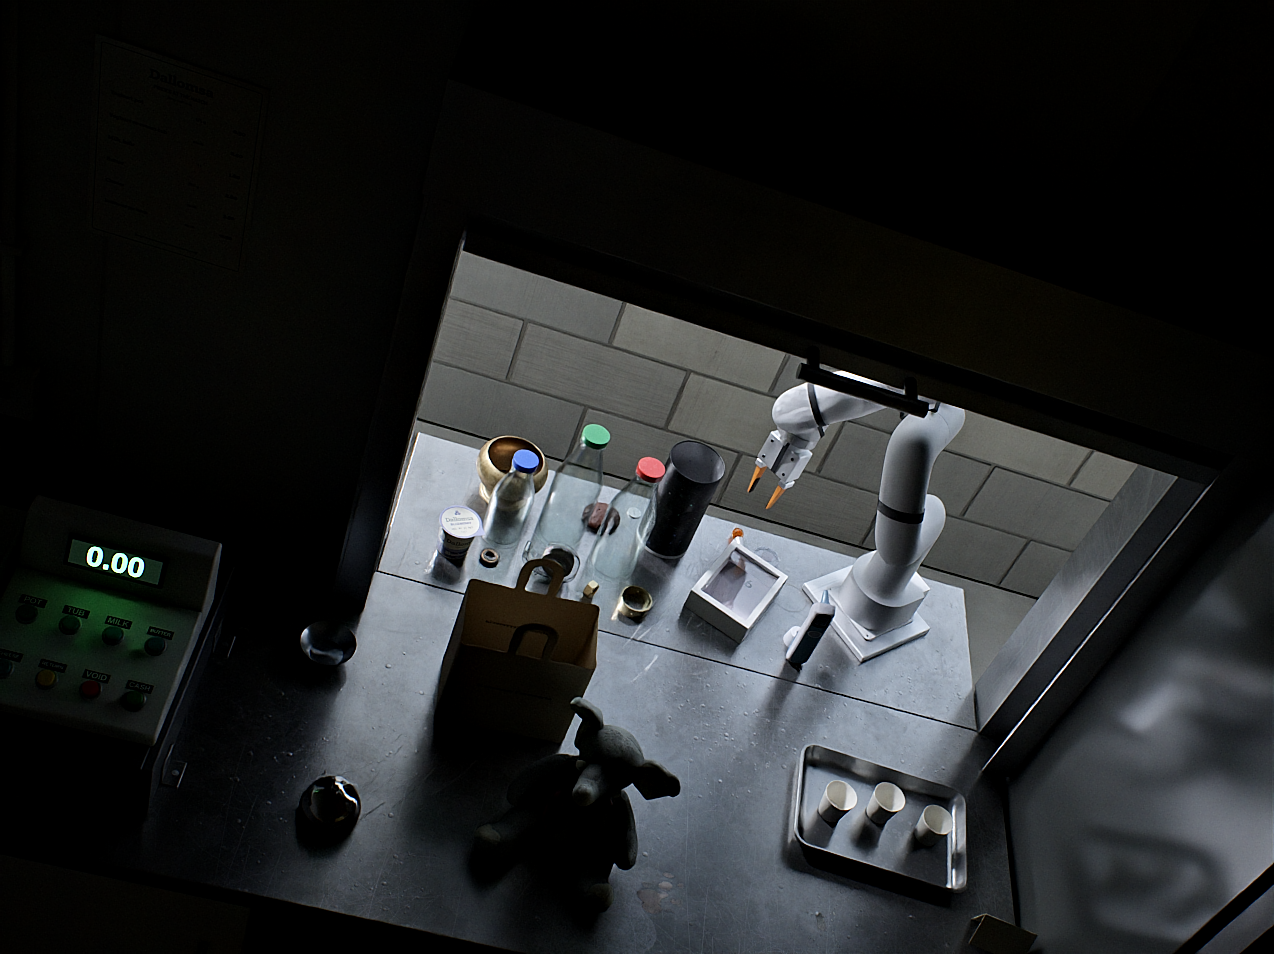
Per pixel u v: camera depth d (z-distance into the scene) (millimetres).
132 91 1787
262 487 2248
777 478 4099
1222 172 1804
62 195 1900
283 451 2194
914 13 1680
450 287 2021
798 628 2568
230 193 1882
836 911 2221
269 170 1860
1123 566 2274
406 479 2523
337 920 1957
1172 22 1674
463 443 4005
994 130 1778
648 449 4044
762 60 1728
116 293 2005
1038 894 2319
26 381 2073
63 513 1952
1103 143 1783
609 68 1706
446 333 3799
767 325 1879
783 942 2152
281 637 2213
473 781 2157
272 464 2214
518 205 1678
